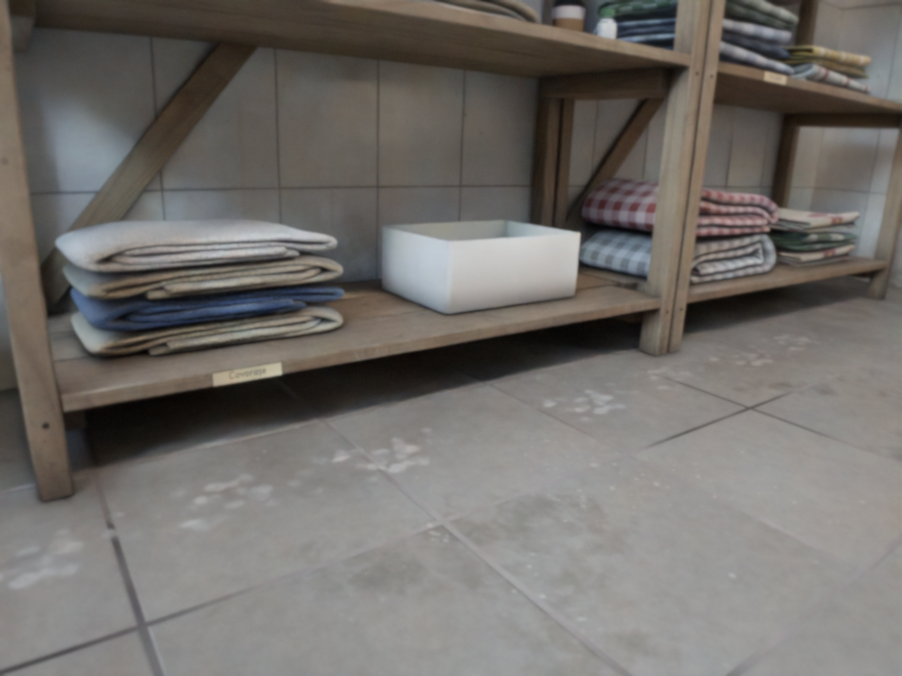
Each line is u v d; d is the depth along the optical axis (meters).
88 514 0.658
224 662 0.476
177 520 0.656
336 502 0.703
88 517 0.653
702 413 0.981
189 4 0.725
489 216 1.434
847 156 2.141
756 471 0.801
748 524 0.683
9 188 0.583
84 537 0.619
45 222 0.946
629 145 1.607
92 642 0.487
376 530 0.654
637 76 1.160
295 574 0.581
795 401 1.040
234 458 0.792
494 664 0.485
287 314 0.886
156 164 0.997
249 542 0.625
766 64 1.313
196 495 0.705
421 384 1.064
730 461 0.826
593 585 0.580
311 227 1.198
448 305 1.025
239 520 0.662
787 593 0.572
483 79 1.331
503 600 0.557
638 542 0.647
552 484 0.757
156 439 0.833
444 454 0.824
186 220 1.065
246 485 0.731
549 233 1.225
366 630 0.516
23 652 0.471
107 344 0.760
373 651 0.494
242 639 0.500
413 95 1.248
